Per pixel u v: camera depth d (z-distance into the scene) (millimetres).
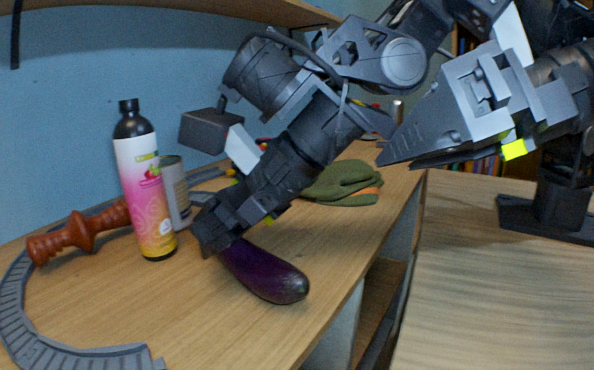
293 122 256
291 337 225
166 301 265
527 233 311
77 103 445
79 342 194
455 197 446
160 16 552
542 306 189
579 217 269
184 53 637
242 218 232
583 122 115
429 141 131
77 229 313
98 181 514
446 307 219
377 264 734
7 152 336
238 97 242
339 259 336
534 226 309
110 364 176
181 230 411
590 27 110
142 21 519
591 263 218
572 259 238
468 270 263
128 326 226
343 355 372
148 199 305
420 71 209
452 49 867
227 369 192
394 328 873
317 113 238
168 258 342
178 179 393
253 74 218
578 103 109
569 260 238
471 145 128
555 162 325
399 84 213
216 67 733
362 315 562
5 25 262
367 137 1045
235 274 281
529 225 314
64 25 375
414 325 205
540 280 223
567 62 110
